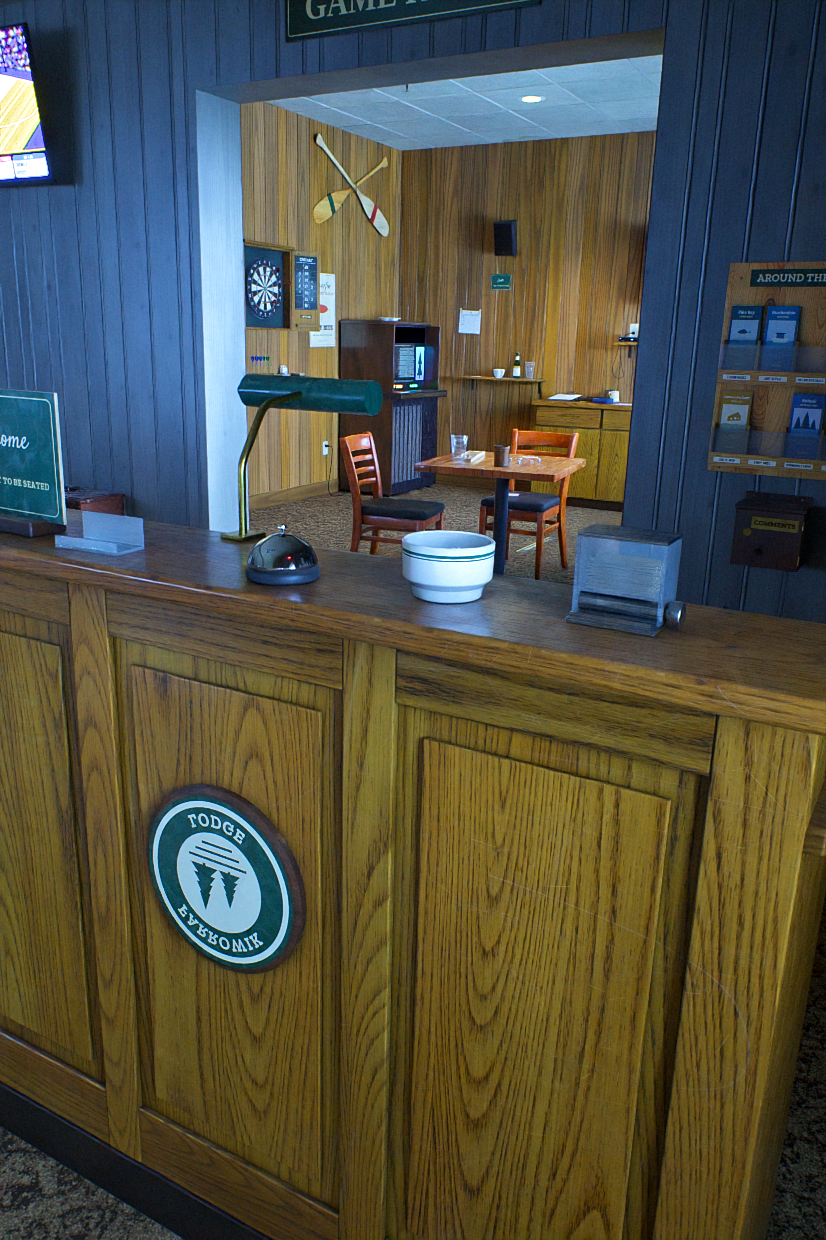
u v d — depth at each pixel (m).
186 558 1.173
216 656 1.200
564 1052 1.079
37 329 4.954
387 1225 1.301
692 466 3.464
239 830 1.236
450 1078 1.173
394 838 1.135
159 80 4.225
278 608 1.004
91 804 1.390
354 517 5.403
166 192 4.346
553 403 8.214
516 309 8.723
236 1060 1.368
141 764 1.323
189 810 1.275
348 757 1.130
